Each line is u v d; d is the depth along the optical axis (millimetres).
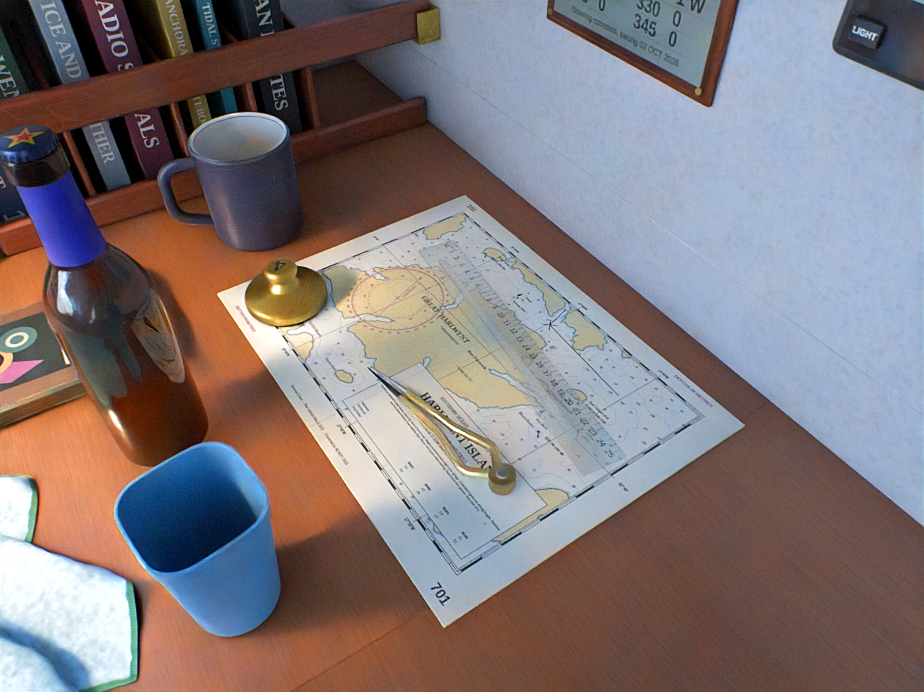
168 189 607
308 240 656
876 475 467
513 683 387
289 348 558
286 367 545
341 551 441
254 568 364
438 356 551
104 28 593
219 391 531
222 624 383
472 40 668
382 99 839
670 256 553
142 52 669
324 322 578
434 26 702
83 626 408
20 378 517
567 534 446
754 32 417
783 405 513
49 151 342
